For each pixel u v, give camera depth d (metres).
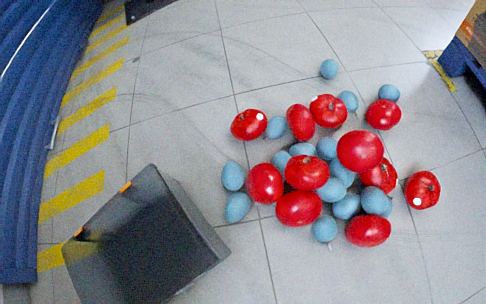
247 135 0.521
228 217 0.467
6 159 0.513
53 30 0.781
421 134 0.510
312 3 0.815
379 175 0.423
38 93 0.700
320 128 0.568
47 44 0.746
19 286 0.455
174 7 0.981
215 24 0.837
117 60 0.868
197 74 0.722
